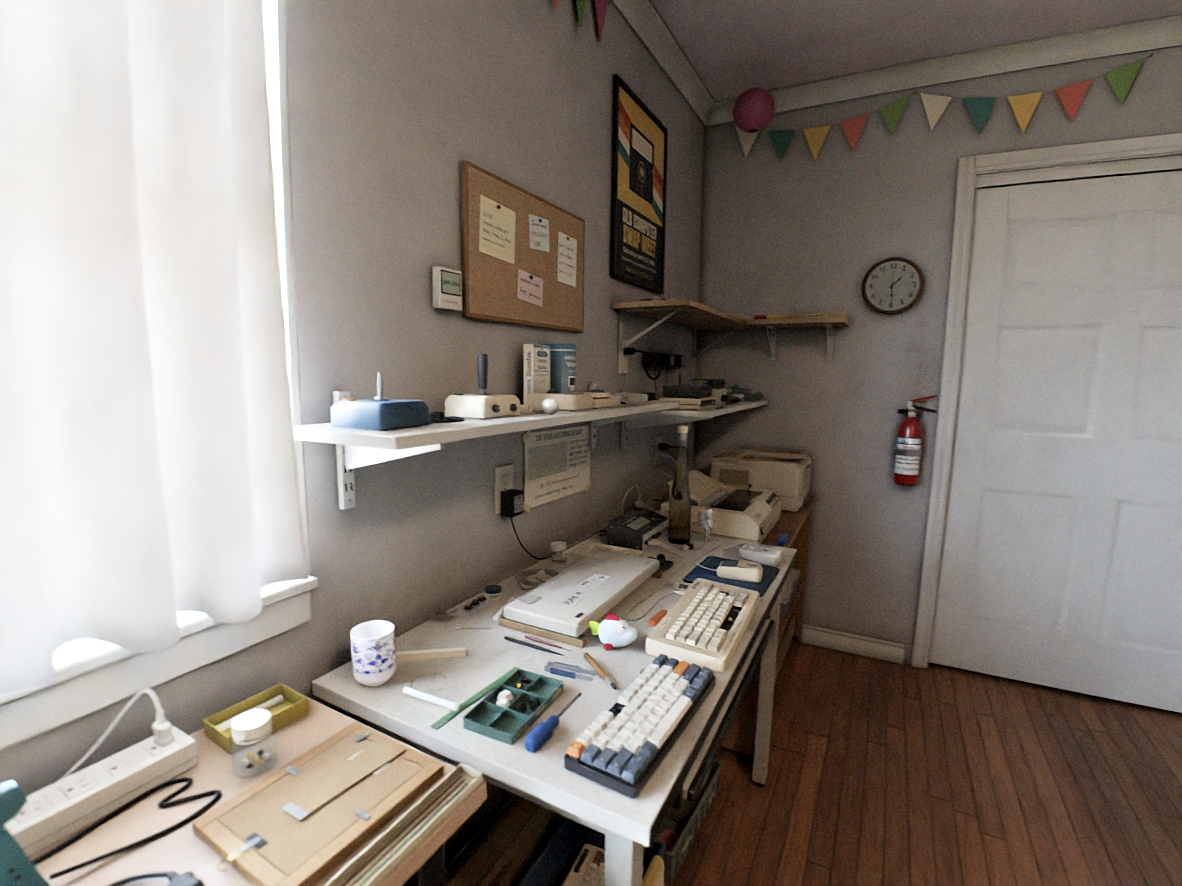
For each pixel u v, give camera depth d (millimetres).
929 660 2333
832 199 2292
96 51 510
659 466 2305
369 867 538
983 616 2225
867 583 2398
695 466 2721
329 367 908
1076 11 1693
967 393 2162
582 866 1270
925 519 2262
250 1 688
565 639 1012
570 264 1525
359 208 933
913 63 2043
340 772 651
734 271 2523
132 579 583
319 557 918
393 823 598
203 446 649
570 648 997
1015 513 2129
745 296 2512
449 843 1272
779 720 1968
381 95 951
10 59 521
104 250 536
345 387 938
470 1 1122
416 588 1123
